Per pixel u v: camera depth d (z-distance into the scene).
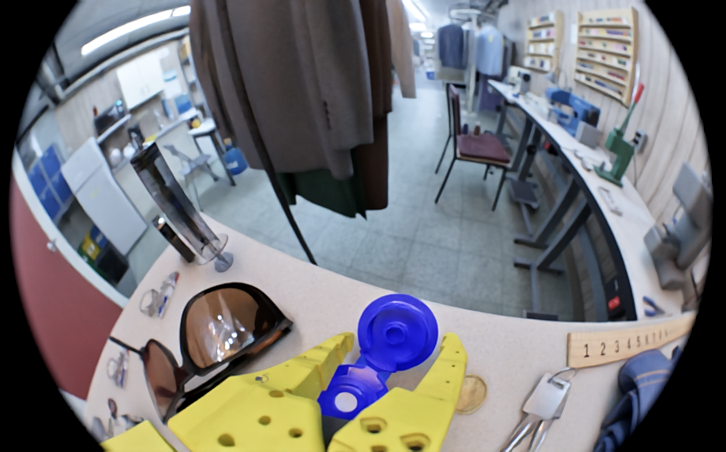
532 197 1.230
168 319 0.112
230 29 0.260
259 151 0.477
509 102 1.325
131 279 1.078
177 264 0.160
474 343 0.096
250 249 0.171
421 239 1.247
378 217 1.428
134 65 0.931
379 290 0.134
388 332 0.088
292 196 0.821
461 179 1.658
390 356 0.083
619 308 0.148
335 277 0.145
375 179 0.700
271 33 0.290
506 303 0.841
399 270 1.106
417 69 9.789
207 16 0.282
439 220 1.345
